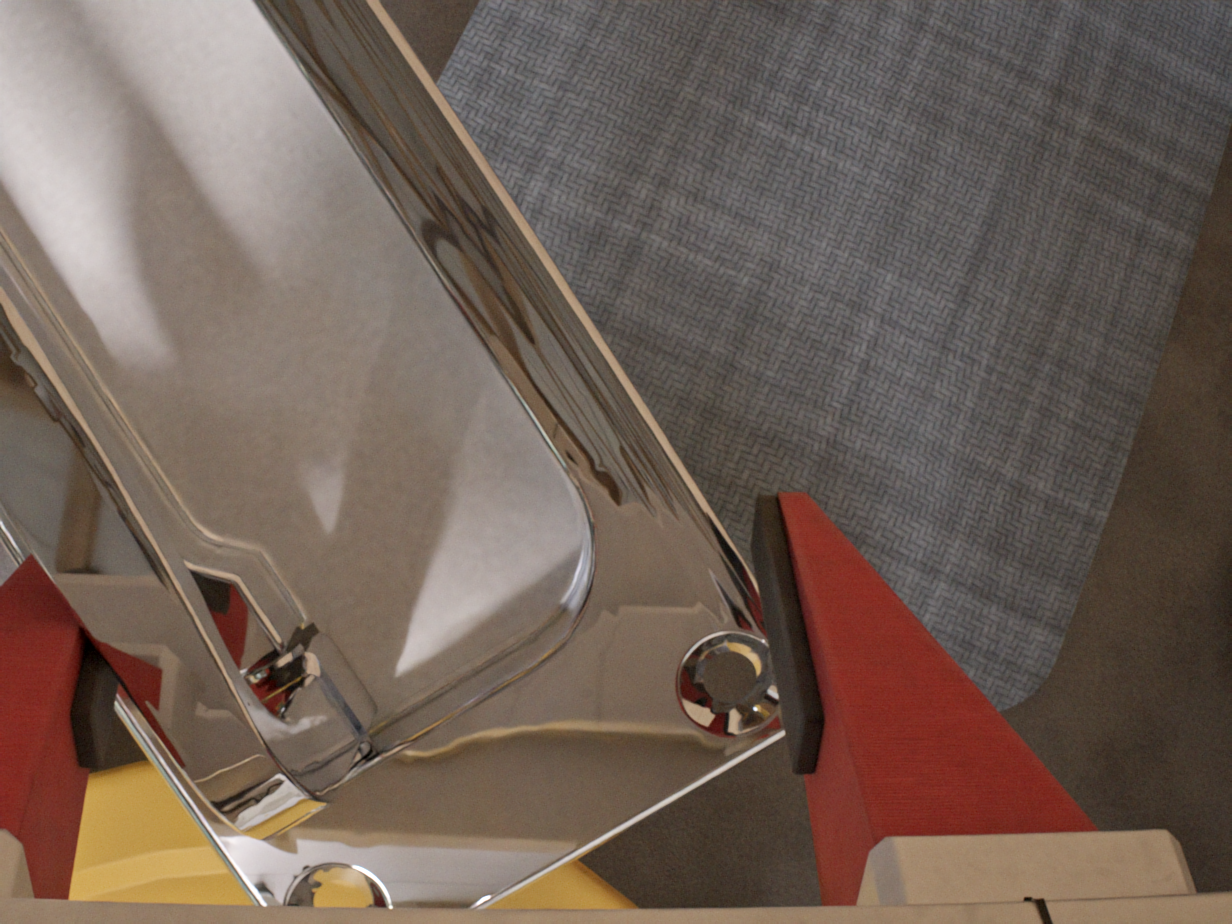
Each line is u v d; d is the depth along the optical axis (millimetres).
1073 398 337
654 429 182
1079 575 331
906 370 337
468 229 179
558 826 190
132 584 157
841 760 148
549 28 346
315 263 193
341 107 178
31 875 140
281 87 190
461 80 343
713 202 341
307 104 190
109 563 157
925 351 338
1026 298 340
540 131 342
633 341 335
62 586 158
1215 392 341
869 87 347
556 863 190
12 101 192
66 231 194
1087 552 332
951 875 128
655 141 343
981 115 347
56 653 155
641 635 185
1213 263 346
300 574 199
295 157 191
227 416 196
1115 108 349
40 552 157
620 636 186
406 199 179
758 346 336
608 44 346
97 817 226
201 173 192
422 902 192
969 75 348
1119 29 352
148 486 193
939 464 334
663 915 110
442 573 198
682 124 343
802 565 168
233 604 188
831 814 151
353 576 199
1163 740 329
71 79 191
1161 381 341
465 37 345
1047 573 331
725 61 346
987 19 351
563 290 180
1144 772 327
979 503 333
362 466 196
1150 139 348
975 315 339
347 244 192
